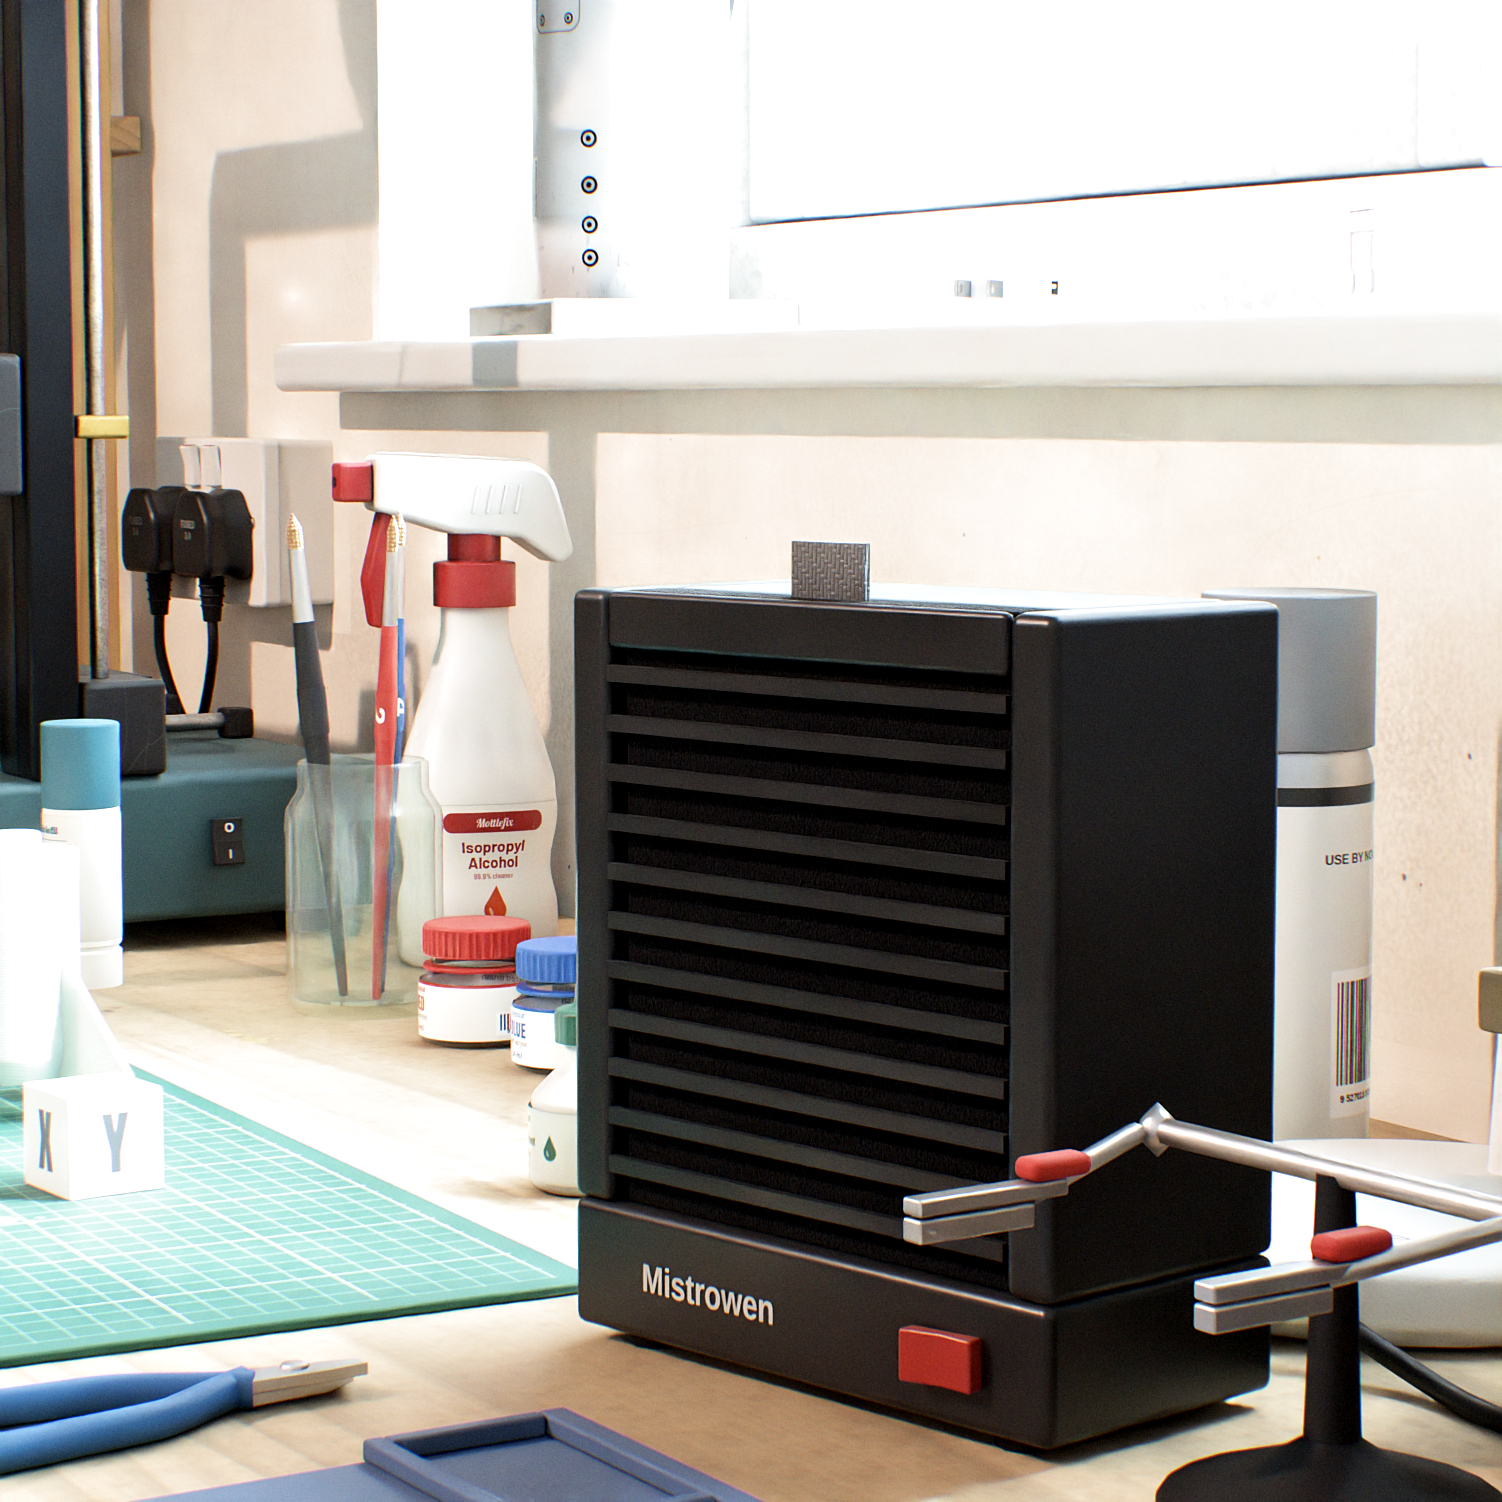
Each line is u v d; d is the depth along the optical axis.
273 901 1.596
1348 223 1.292
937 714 0.820
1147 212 1.565
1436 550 1.178
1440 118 1.426
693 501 1.582
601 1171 0.908
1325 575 1.226
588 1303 0.915
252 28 1.956
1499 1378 0.881
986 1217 0.755
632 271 1.695
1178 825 0.818
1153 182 1.583
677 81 1.692
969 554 1.404
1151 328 1.237
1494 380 1.099
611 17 1.684
